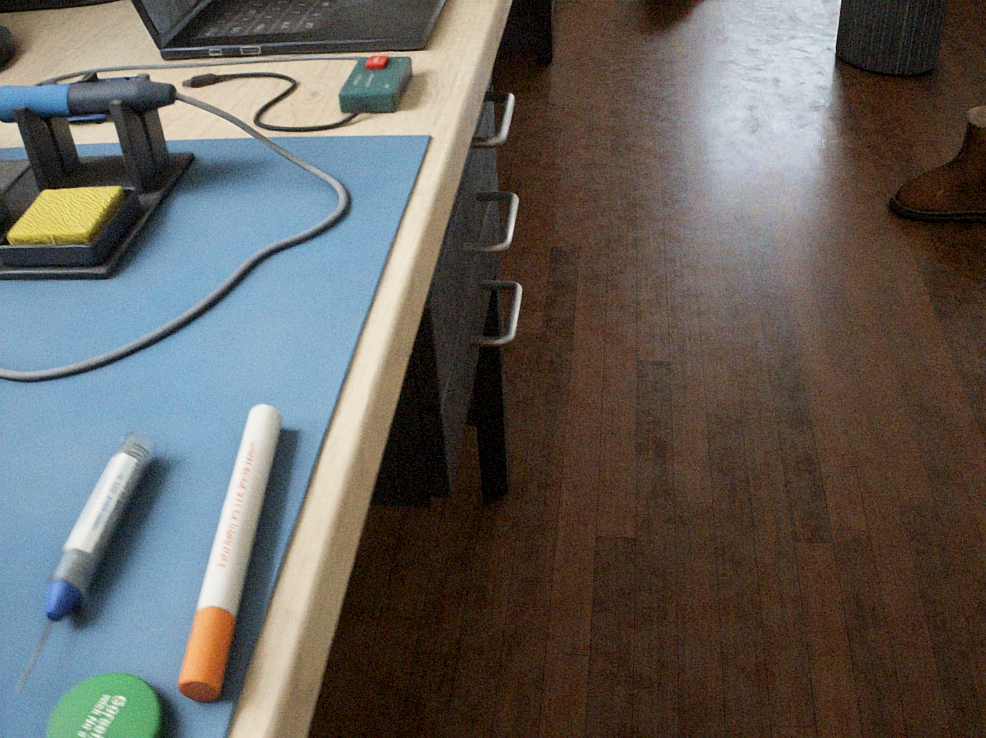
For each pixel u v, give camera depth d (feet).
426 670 4.133
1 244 1.701
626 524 4.698
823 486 4.808
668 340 5.752
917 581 4.323
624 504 4.796
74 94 1.804
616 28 9.660
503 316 6.007
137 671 1.072
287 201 1.863
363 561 4.606
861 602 4.260
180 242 1.773
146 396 1.441
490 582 4.477
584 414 5.303
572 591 4.414
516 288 3.321
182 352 1.518
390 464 2.786
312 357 1.490
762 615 4.248
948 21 9.726
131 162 1.839
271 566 1.183
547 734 3.872
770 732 3.809
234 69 2.430
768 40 9.310
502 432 4.569
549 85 8.615
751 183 7.124
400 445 2.732
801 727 3.815
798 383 5.406
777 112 8.040
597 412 5.310
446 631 4.282
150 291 1.655
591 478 4.941
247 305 1.605
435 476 2.797
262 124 2.131
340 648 4.237
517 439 5.183
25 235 1.684
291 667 1.085
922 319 5.797
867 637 4.117
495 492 4.840
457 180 2.105
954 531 4.530
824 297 6.008
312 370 1.466
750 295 6.056
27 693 1.051
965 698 3.844
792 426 5.147
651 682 4.028
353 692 4.064
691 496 4.811
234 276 1.650
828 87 8.418
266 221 1.810
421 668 4.142
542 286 6.229
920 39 8.349
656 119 7.998
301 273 1.668
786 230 6.614
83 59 2.594
